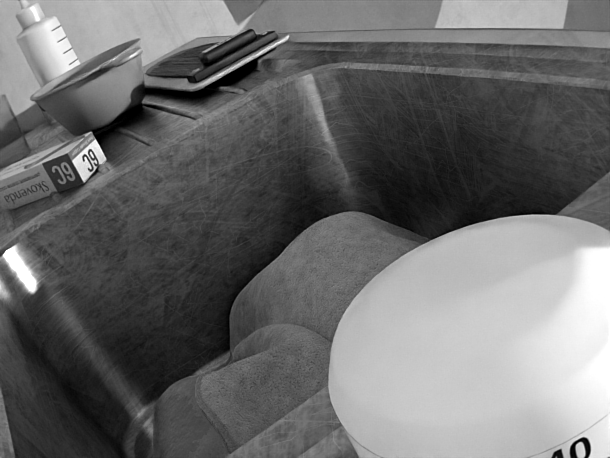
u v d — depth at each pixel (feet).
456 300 0.399
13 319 1.543
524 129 1.284
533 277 0.387
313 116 1.899
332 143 1.920
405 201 1.833
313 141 1.923
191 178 1.813
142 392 1.841
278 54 2.175
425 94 1.514
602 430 0.332
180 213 1.816
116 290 1.775
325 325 1.338
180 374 1.883
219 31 3.462
